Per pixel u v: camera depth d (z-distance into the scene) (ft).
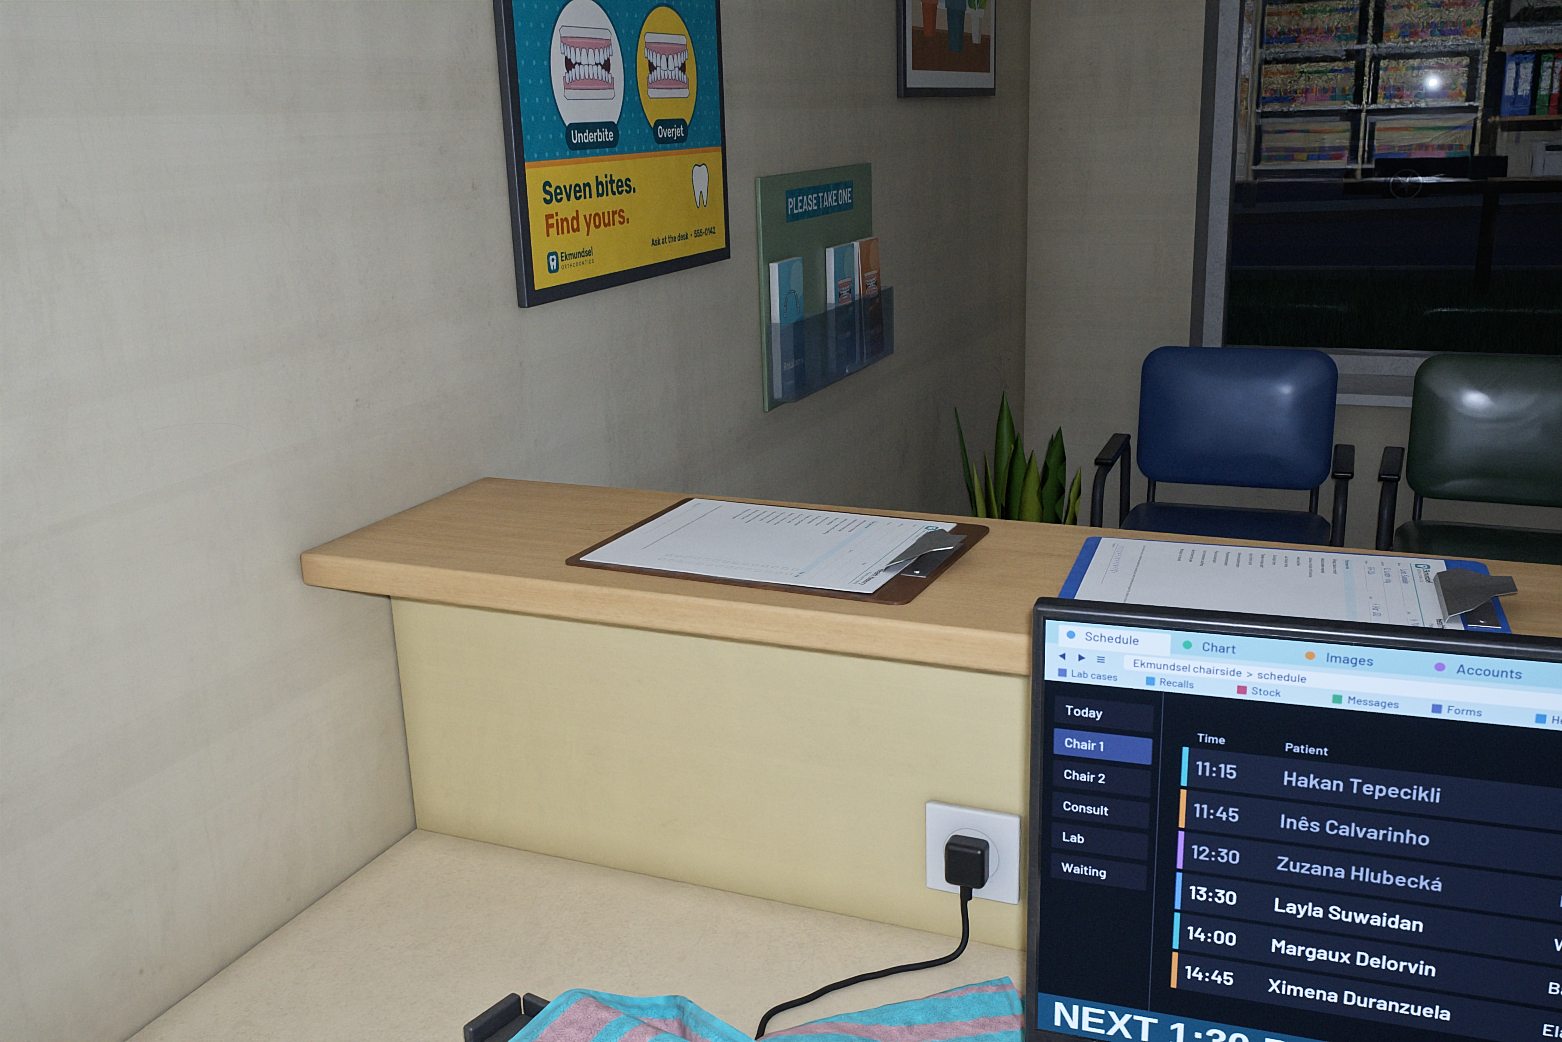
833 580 3.849
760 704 4.270
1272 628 2.716
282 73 4.117
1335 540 10.023
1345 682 2.694
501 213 5.158
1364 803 2.745
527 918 4.385
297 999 4.017
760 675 4.243
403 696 4.835
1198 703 2.801
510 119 5.093
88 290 3.573
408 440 4.779
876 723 4.129
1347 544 11.795
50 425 3.505
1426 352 12.168
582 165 5.541
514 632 4.570
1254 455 11.389
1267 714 2.761
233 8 3.929
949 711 4.024
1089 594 3.676
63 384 3.529
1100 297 12.060
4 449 3.394
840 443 8.492
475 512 4.699
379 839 4.812
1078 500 9.841
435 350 4.872
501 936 4.293
